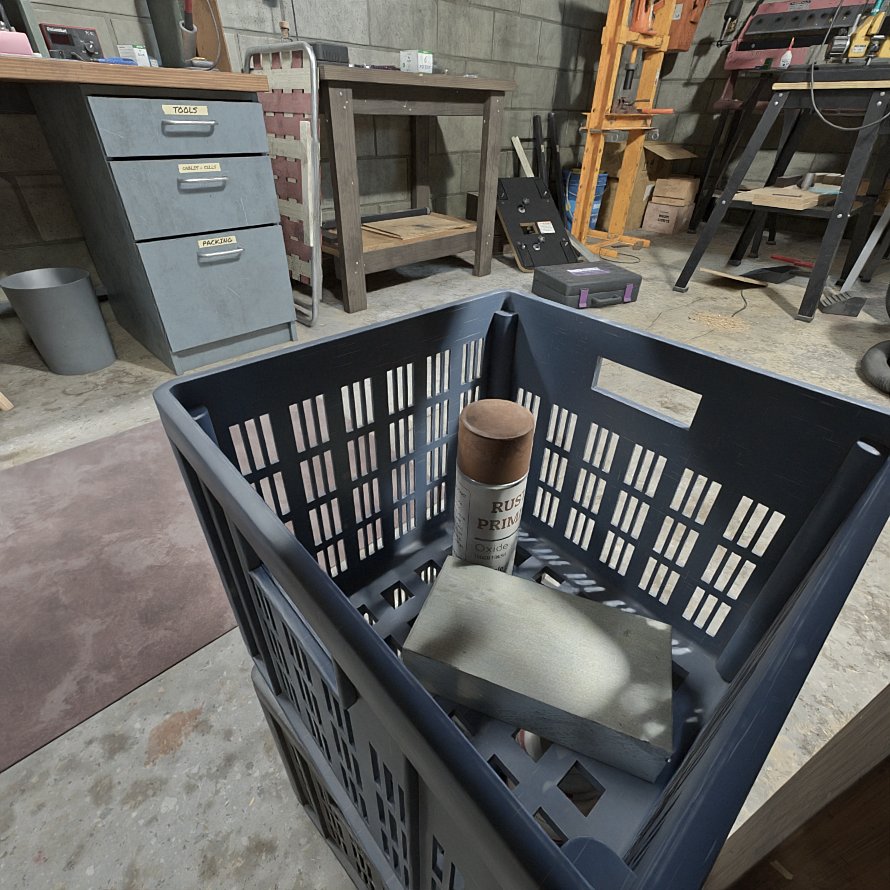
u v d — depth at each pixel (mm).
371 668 149
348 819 328
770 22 2936
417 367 428
